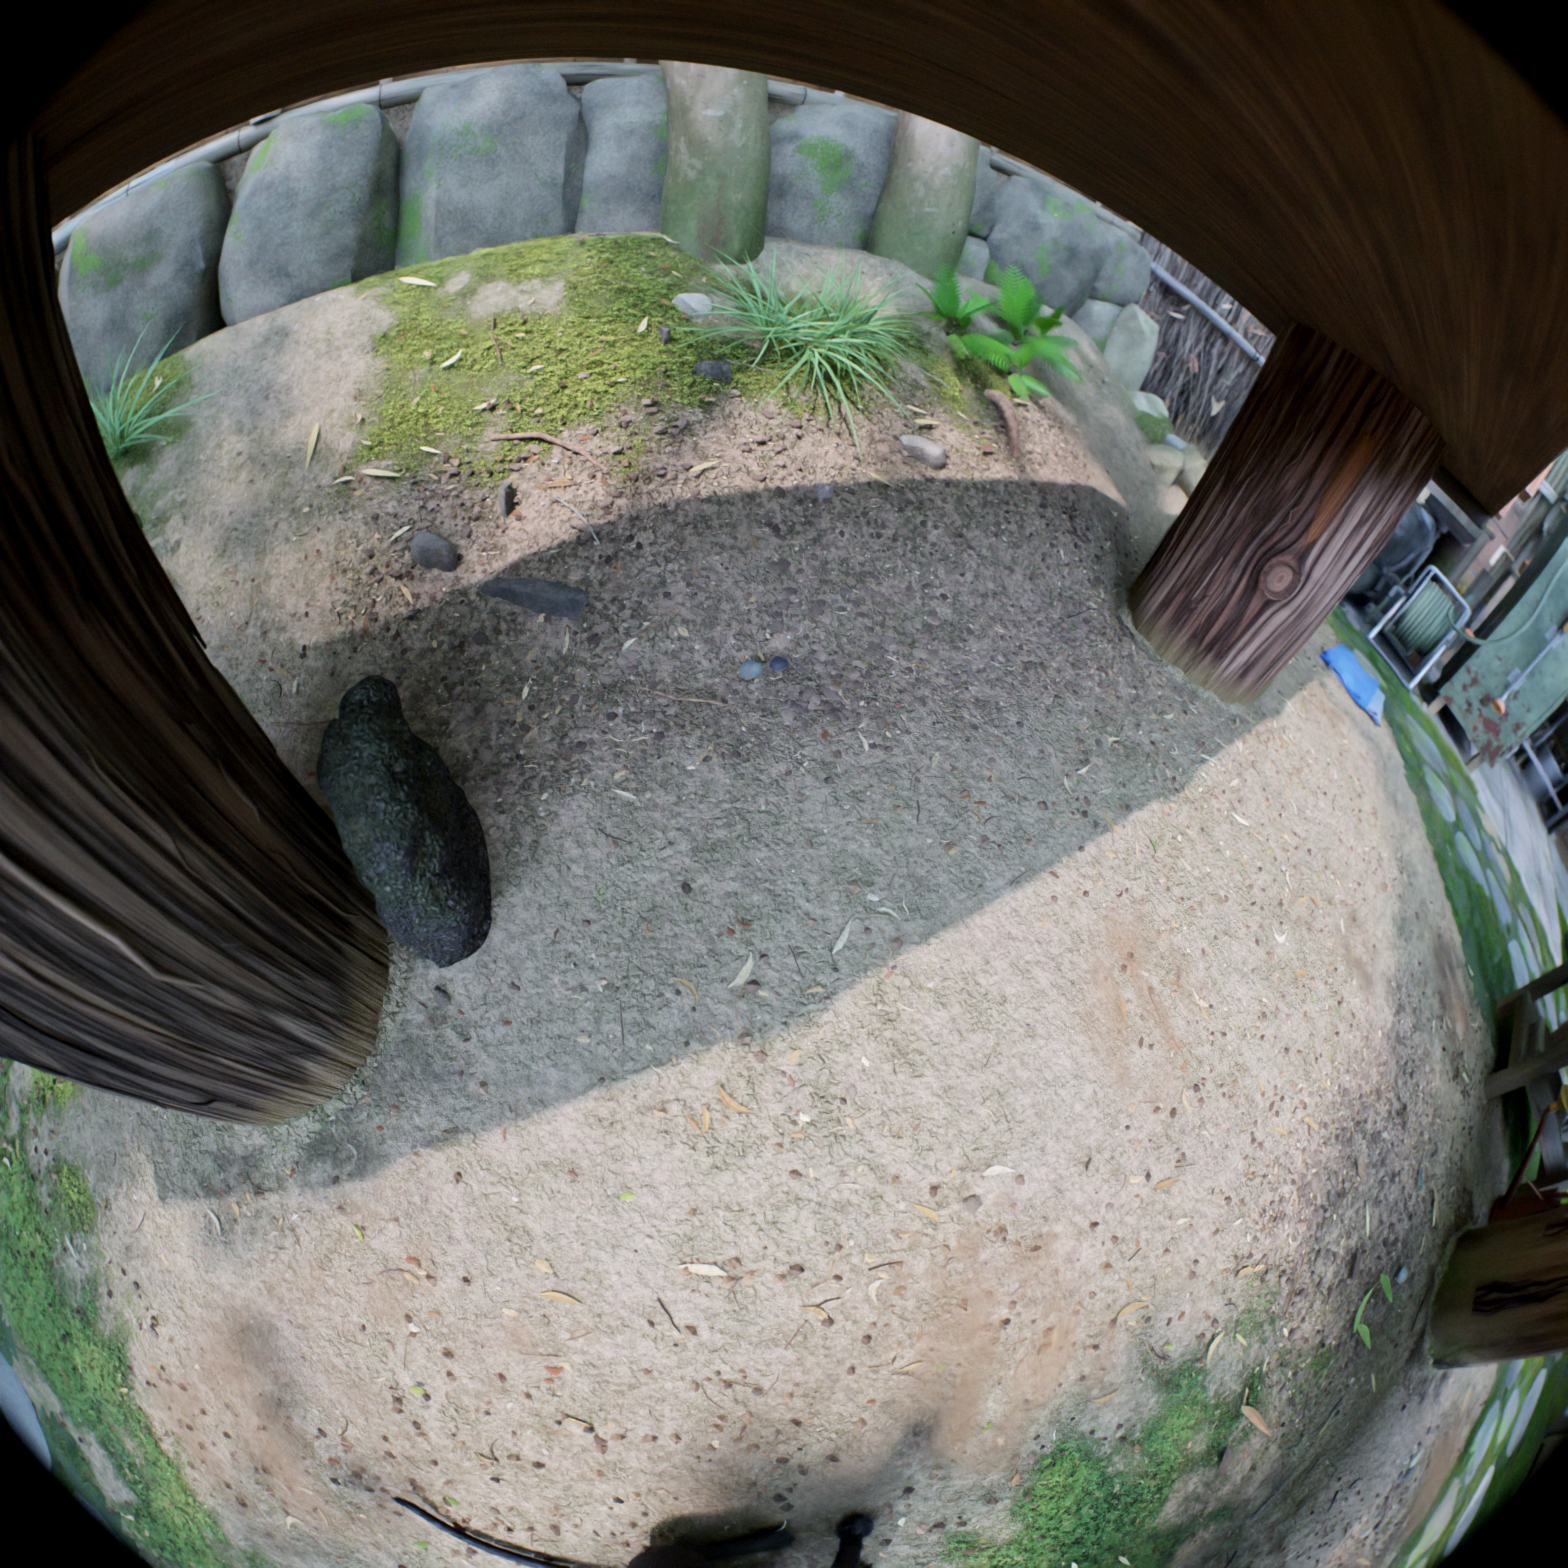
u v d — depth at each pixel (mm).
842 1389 293
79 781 113
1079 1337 323
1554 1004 626
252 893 244
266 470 528
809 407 789
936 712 720
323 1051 318
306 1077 303
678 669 692
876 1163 417
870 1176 410
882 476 827
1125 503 1198
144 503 428
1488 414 167
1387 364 303
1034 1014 513
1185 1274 356
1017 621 883
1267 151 99
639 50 178
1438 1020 561
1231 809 731
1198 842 681
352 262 537
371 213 488
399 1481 145
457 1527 128
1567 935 815
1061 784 689
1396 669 1335
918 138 648
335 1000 330
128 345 327
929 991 515
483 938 460
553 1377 263
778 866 563
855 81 234
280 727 536
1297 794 794
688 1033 458
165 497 446
